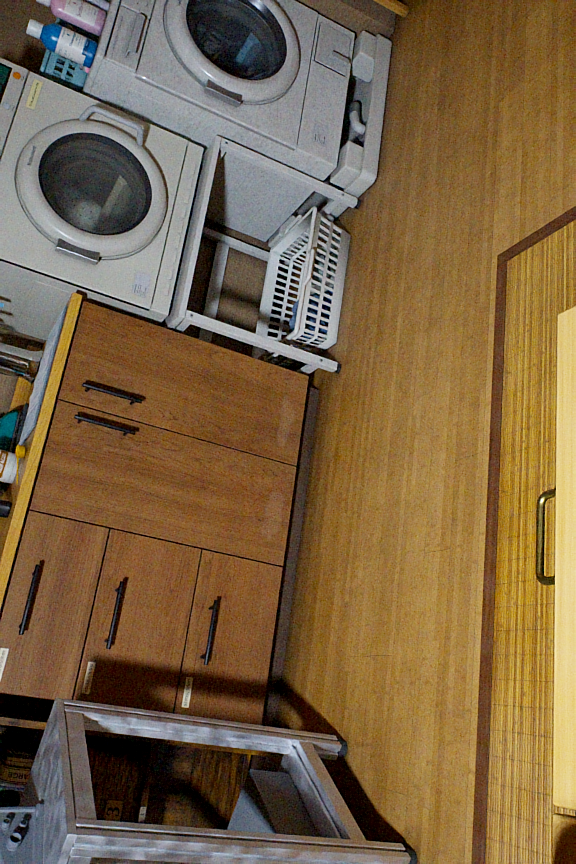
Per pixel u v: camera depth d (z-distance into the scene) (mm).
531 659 1412
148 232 2300
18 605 1912
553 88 1851
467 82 2245
